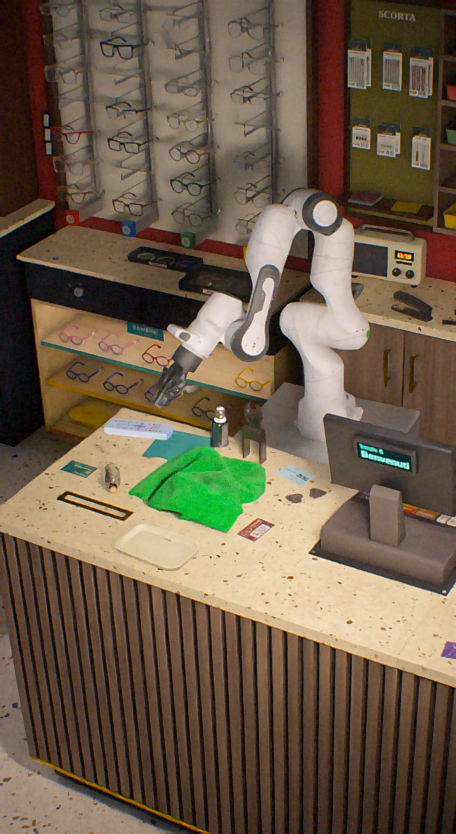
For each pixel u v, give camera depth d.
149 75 4.555
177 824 3.531
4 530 3.224
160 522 3.199
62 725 3.500
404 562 2.966
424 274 4.314
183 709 3.200
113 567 3.076
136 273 4.661
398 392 4.249
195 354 3.515
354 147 4.276
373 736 2.902
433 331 4.060
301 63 4.233
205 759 3.250
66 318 5.161
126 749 3.417
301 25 4.168
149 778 3.411
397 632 2.818
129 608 3.123
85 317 5.210
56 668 3.398
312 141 4.316
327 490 3.299
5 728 3.887
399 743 2.871
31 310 5.128
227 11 4.280
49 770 3.734
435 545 2.975
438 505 2.899
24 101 4.869
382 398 4.293
